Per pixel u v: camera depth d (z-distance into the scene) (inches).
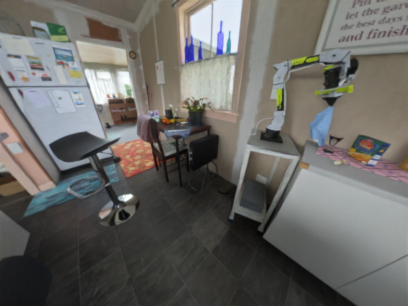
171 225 40.39
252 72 38.09
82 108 59.90
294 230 26.39
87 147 30.78
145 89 103.37
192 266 29.99
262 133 32.26
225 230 39.41
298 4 25.08
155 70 81.57
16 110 43.26
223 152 59.56
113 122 157.01
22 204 42.17
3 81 40.36
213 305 23.41
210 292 25.37
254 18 32.30
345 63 18.28
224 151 58.86
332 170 18.55
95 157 32.93
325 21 22.79
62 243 32.00
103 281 25.71
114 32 74.70
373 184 15.24
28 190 45.50
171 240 35.88
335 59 18.76
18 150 40.22
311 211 22.51
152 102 101.38
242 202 38.37
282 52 30.67
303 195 22.83
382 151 17.90
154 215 43.52
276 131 28.62
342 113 26.16
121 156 82.15
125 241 34.55
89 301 22.38
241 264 30.56
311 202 22.07
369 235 16.74
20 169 42.19
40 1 49.47
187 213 45.07
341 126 26.97
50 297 21.93
